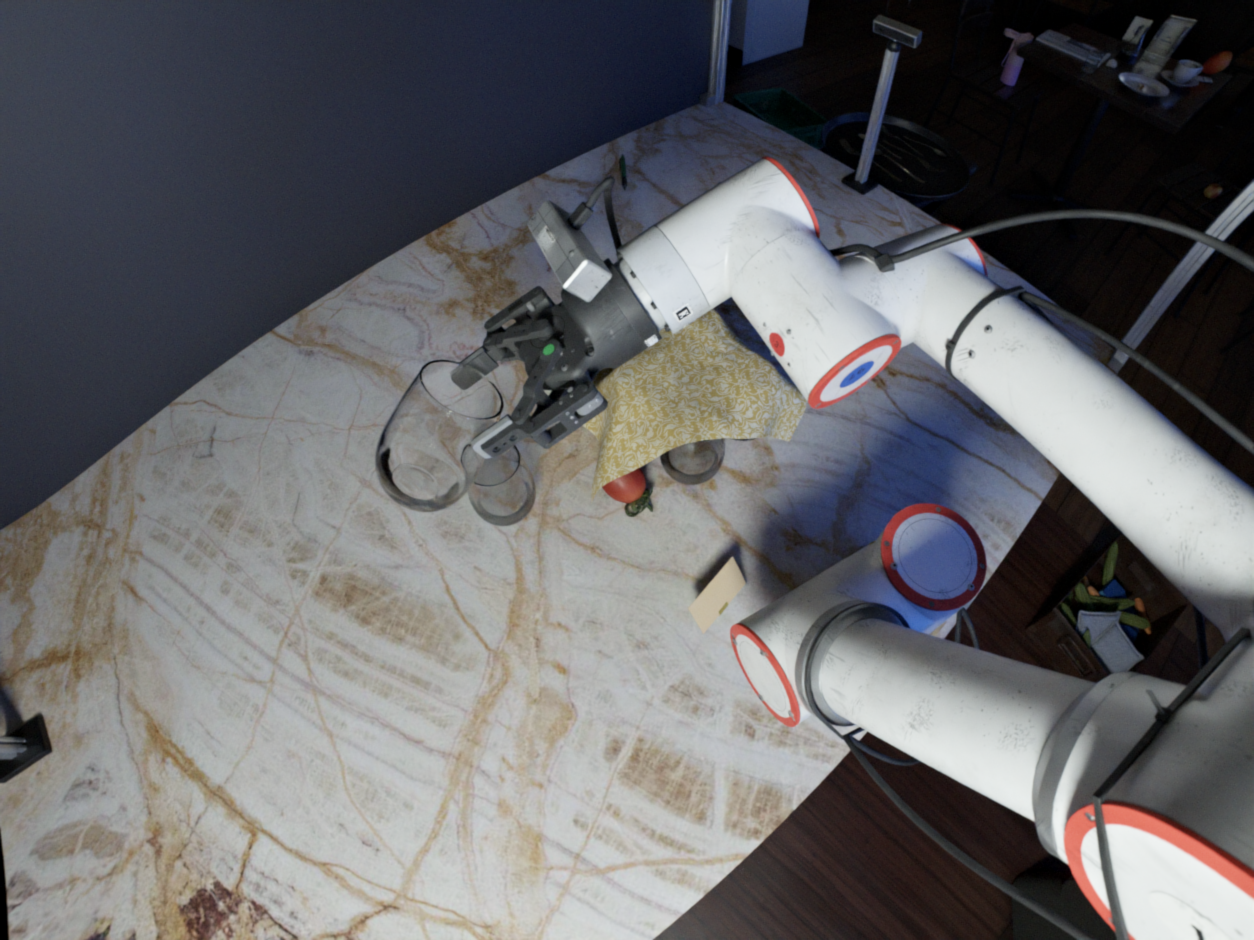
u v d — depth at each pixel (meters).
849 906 1.261
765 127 1.400
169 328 0.903
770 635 0.573
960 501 0.886
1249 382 2.104
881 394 0.986
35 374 0.761
